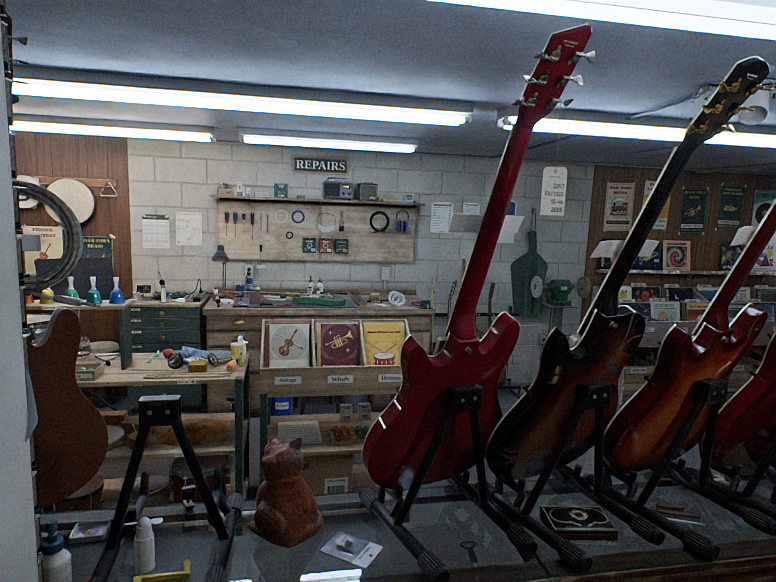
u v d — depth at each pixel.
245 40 1.611
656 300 5.057
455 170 4.857
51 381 1.179
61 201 0.870
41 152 4.201
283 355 2.846
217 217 4.496
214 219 4.525
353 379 2.731
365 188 4.583
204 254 4.553
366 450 1.206
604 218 5.212
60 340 1.185
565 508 1.296
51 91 2.102
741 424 1.371
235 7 1.339
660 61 1.664
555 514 1.270
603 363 1.243
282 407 4.240
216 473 1.257
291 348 2.857
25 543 0.837
